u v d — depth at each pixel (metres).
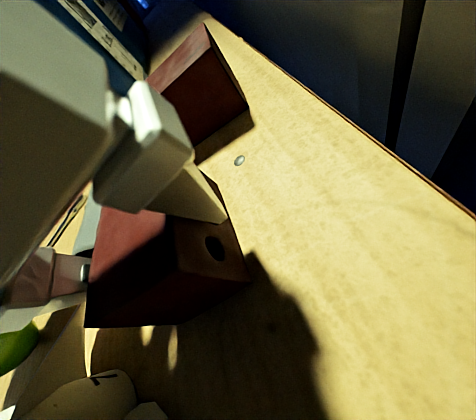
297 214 0.099
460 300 0.060
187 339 0.104
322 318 0.077
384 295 0.070
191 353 0.100
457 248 0.065
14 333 0.160
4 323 0.068
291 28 0.190
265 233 0.105
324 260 0.084
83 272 0.084
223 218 0.088
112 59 0.217
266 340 0.084
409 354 0.061
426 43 0.078
